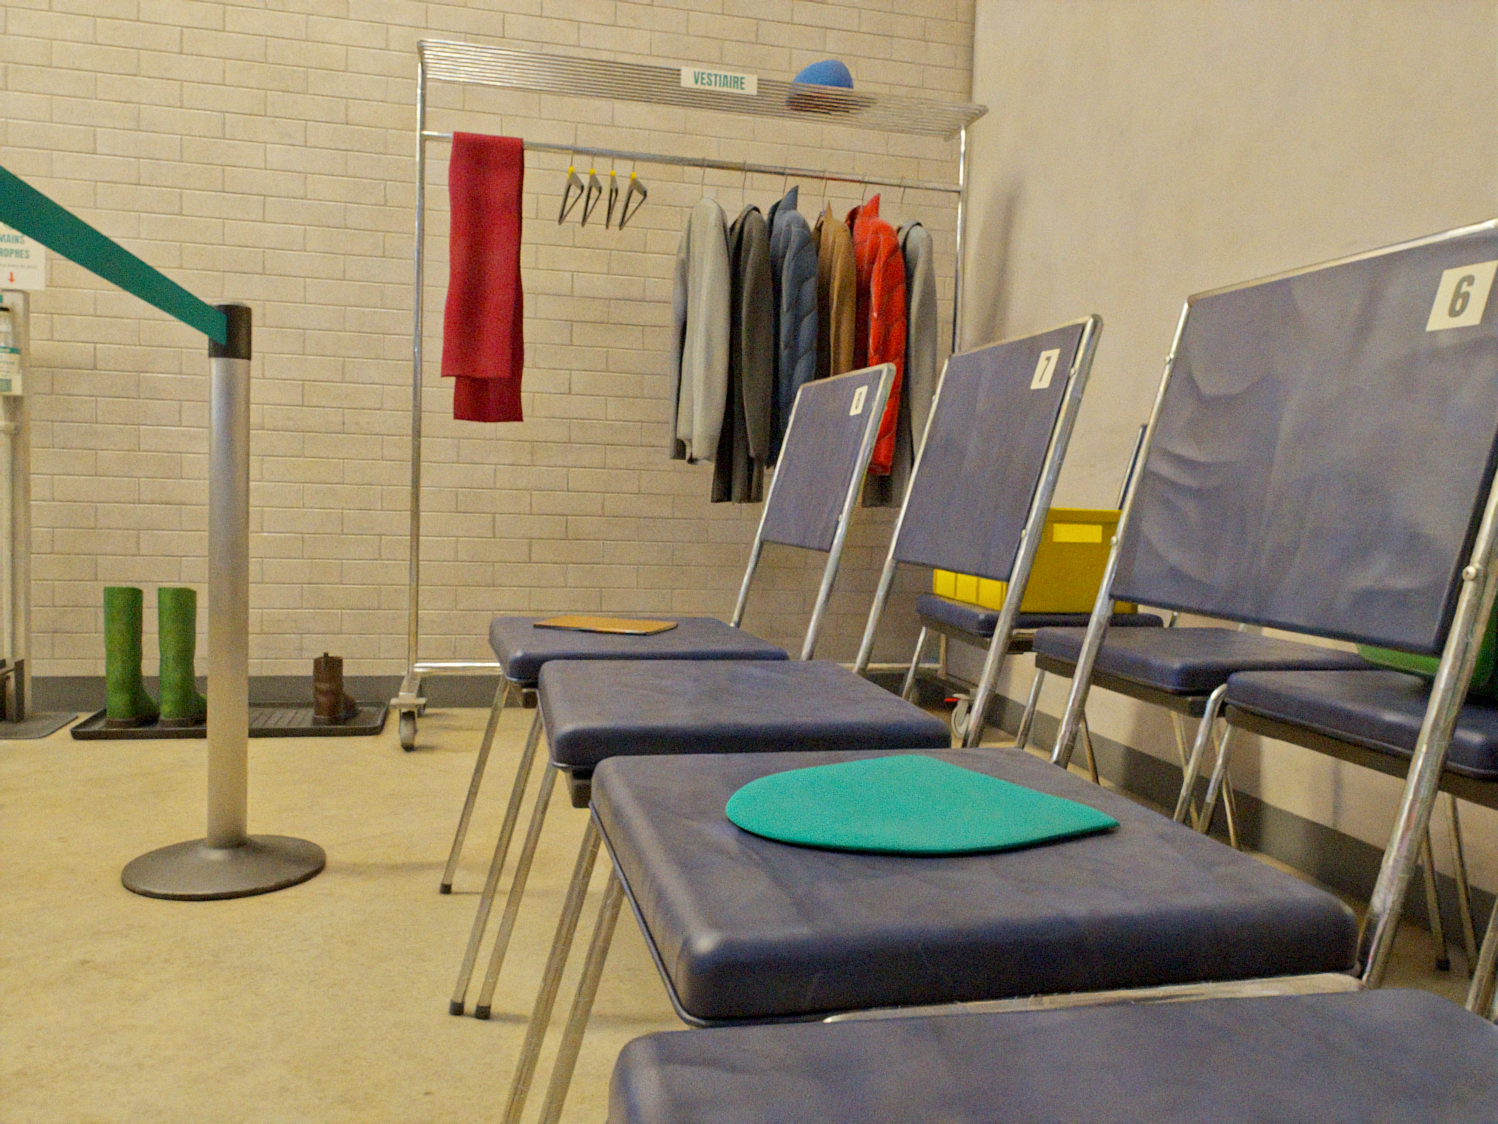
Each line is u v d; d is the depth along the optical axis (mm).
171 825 2233
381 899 1878
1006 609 1143
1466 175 1856
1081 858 704
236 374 1922
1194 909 626
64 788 2466
